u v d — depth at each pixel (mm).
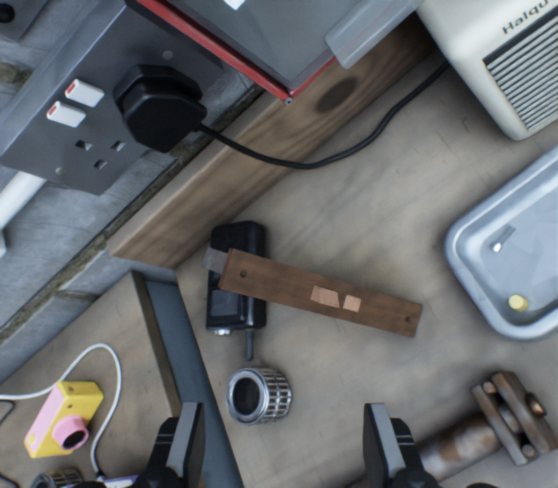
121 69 356
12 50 359
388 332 444
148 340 565
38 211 488
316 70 237
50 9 346
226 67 434
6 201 433
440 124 455
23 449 654
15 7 331
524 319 380
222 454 551
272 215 541
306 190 522
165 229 539
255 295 350
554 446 340
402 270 448
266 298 354
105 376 593
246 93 464
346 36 231
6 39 351
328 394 464
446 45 303
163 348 571
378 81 477
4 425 688
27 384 677
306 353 485
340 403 456
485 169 425
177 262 596
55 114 356
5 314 599
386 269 457
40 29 354
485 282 399
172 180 509
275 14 259
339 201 498
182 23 195
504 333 372
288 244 522
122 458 552
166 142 381
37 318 629
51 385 647
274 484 477
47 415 562
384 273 457
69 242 539
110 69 353
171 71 363
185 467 167
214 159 483
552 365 370
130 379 569
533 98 352
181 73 373
